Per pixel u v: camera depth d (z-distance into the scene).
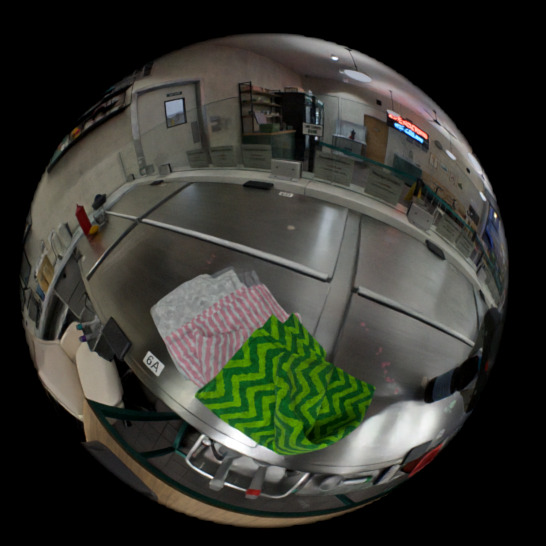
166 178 0.772
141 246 0.411
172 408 0.203
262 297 0.236
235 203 0.501
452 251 0.355
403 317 0.256
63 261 0.458
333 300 0.321
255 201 0.502
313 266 0.338
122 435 0.511
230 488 0.406
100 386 0.446
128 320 0.273
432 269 0.323
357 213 0.513
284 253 0.361
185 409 0.187
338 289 0.335
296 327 0.225
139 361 0.225
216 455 0.167
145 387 0.892
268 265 0.343
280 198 0.509
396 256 0.351
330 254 0.356
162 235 0.430
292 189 0.566
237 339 0.190
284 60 0.984
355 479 0.103
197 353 0.174
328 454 0.134
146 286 0.324
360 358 0.225
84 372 0.452
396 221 0.442
